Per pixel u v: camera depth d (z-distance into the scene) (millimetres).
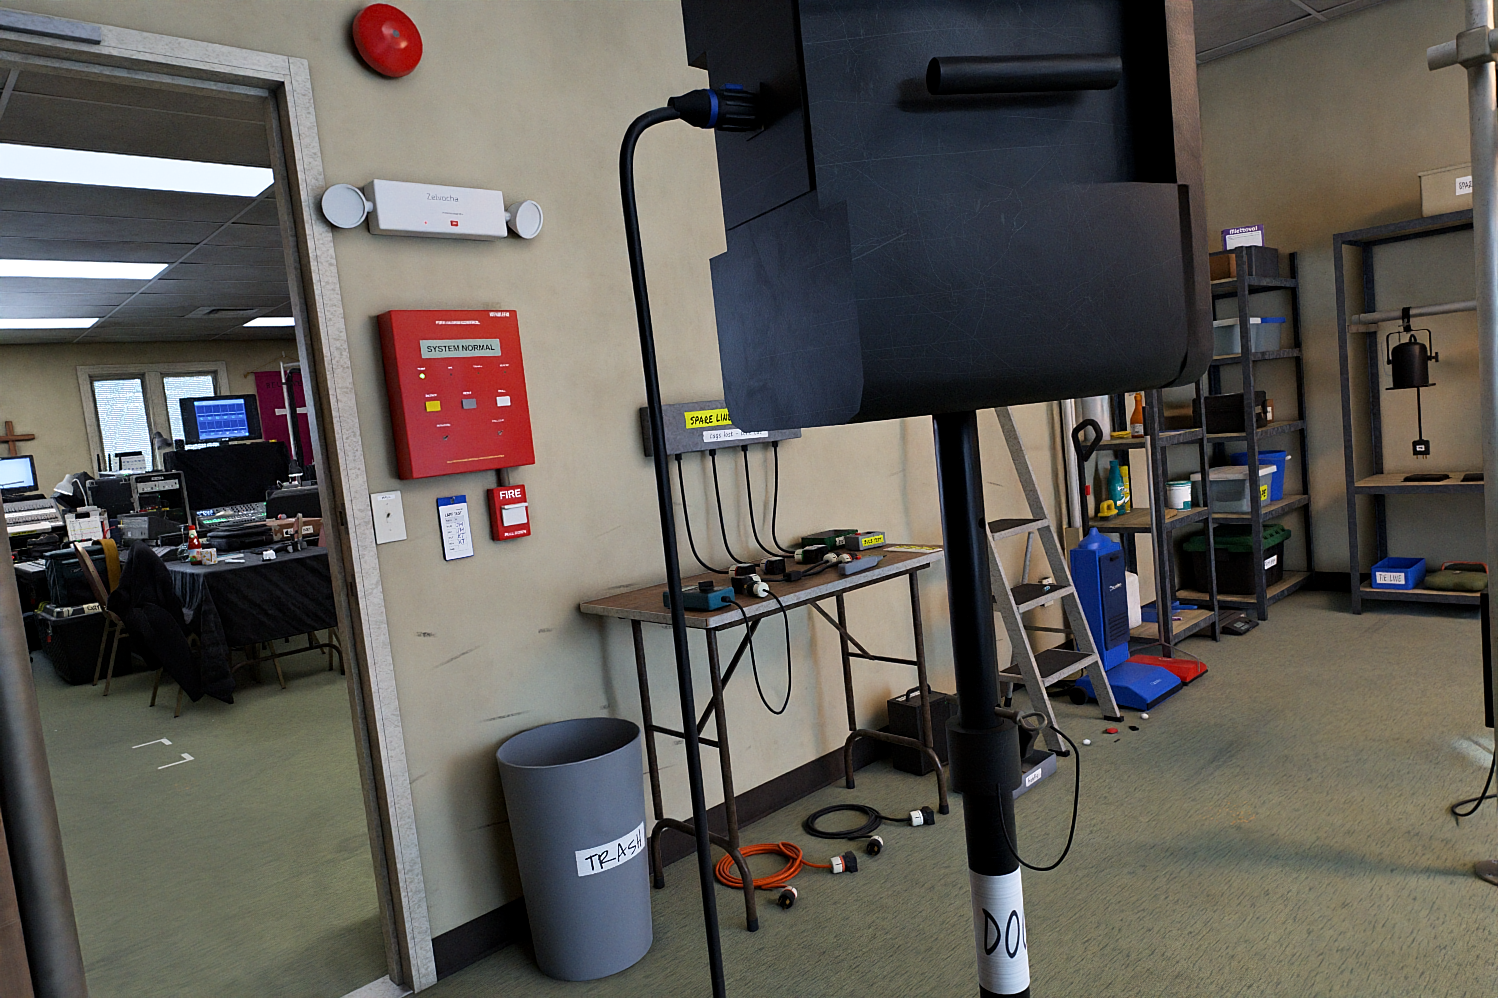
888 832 2800
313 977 2342
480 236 2322
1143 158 683
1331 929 2093
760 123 658
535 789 2142
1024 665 3294
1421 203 4268
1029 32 642
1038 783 3034
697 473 2837
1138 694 3578
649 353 625
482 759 2357
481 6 2376
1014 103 643
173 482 8565
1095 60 620
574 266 2553
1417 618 4434
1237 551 4773
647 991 2134
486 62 2384
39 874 391
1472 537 4661
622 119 2665
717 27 692
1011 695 3800
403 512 2228
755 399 721
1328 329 4983
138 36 1865
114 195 4874
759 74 653
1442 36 4483
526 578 2445
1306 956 2007
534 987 2198
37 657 7425
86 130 3953
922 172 632
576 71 2563
